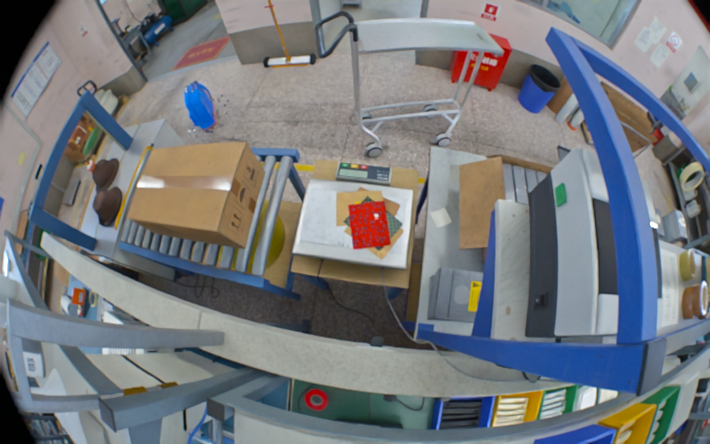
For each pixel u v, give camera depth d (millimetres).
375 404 778
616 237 128
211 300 1600
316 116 2036
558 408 706
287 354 514
